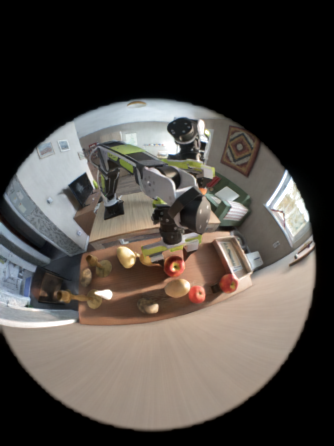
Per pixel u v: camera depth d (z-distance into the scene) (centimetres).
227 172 100.2
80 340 12.9
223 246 38.4
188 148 11.0
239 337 6.4
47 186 40.3
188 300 30.6
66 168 57.0
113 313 29.7
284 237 41.3
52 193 52.3
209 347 7.6
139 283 33.9
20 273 114.5
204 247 39.1
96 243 47.1
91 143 115.8
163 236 21.1
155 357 8.6
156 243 24.3
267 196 47.4
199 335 11.8
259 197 64.0
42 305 96.5
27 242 105.0
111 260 38.1
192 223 12.7
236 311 14.4
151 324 25.6
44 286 67.9
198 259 36.8
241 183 85.2
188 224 13.6
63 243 101.2
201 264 35.9
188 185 13.0
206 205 11.7
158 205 17.3
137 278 34.7
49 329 13.5
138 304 27.9
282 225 40.2
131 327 24.7
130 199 58.2
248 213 97.3
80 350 8.9
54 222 67.0
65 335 13.4
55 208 64.3
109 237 45.3
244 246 117.7
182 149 11.9
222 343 7.2
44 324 14.1
